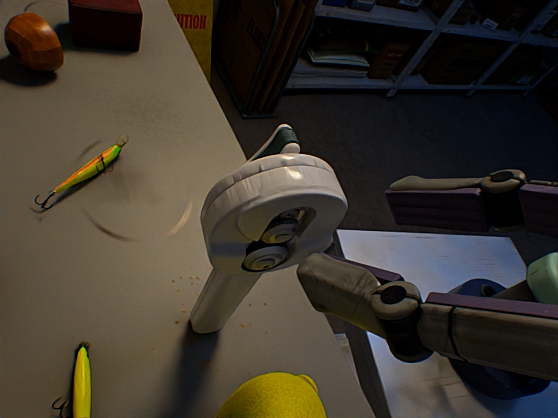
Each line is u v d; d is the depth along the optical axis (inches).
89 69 16.80
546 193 3.89
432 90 111.18
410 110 99.27
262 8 63.84
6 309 10.42
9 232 11.61
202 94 18.56
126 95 16.69
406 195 5.31
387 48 86.60
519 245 82.16
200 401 10.84
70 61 16.66
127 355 10.85
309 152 74.57
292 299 13.83
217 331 12.18
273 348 12.52
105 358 10.60
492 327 2.86
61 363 10.16
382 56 88.19
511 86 125.92
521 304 2.84
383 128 89.40
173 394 10.70
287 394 9.14
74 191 13.17
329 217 6.94
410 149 88.40
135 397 10.33
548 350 2.61
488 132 108.60
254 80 67.53
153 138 15.83
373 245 24.19
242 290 9.39
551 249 85.75
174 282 12.60
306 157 6.45
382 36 87.19
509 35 99.80
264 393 9.14
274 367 12.17
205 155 16.33
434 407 19.21
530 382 19.96
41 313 10.67
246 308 12.99
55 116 14.69
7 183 12.47
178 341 11.57
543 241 86.45
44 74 15.71
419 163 86.39
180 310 12.14
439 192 4.87
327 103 86.92
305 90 86.75
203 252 13.63
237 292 9.40
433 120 100.70
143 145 15.43
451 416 19.26
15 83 14.91
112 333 11.03
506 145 107.99
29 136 13.78
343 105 88.88
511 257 28.68
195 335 11.86
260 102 73.59
